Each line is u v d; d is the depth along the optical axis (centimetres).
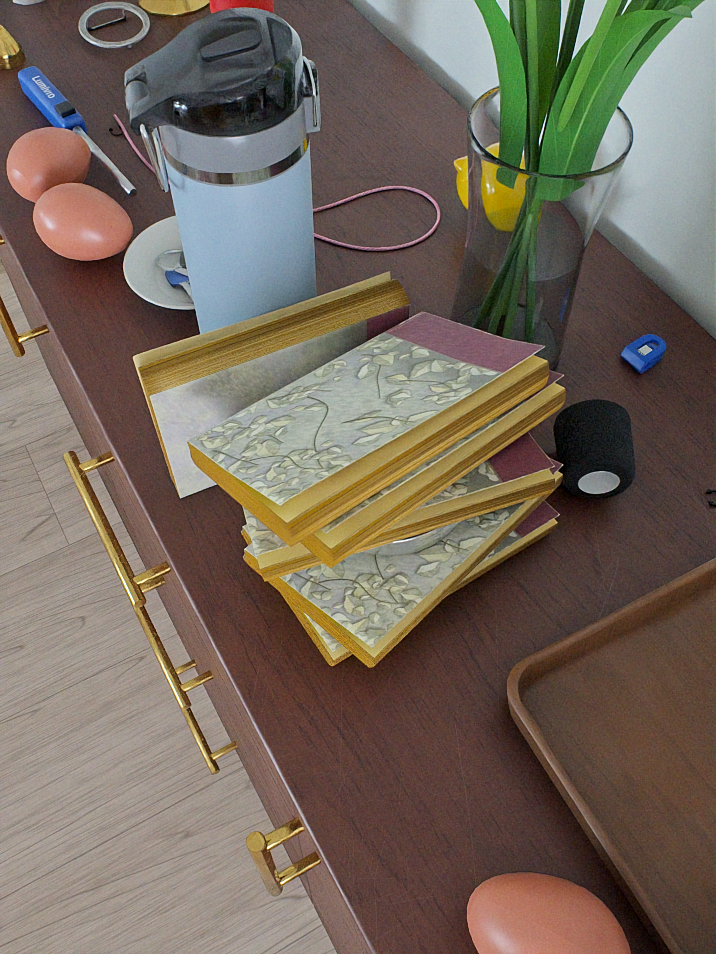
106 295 69.1
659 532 56.9
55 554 149.3
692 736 48.9
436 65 88.6
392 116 82.4
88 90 84.9
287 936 116.6
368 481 41.9
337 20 92.1
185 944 116.0
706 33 58.4
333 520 42.5
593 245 72.4
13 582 146.3
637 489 58.8
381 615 47.2
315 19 92.2
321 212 74.6
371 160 78.6
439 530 49.5
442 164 78.3
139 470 59.7
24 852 122.5
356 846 46.1
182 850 122.7
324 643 50.6
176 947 115.8
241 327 52.7
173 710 134.1
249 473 43.0
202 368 50.5
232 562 55.7
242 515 57.6
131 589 69.9
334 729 49.7
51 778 128.2
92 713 133.8
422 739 49.3
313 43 89.5
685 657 51.5
